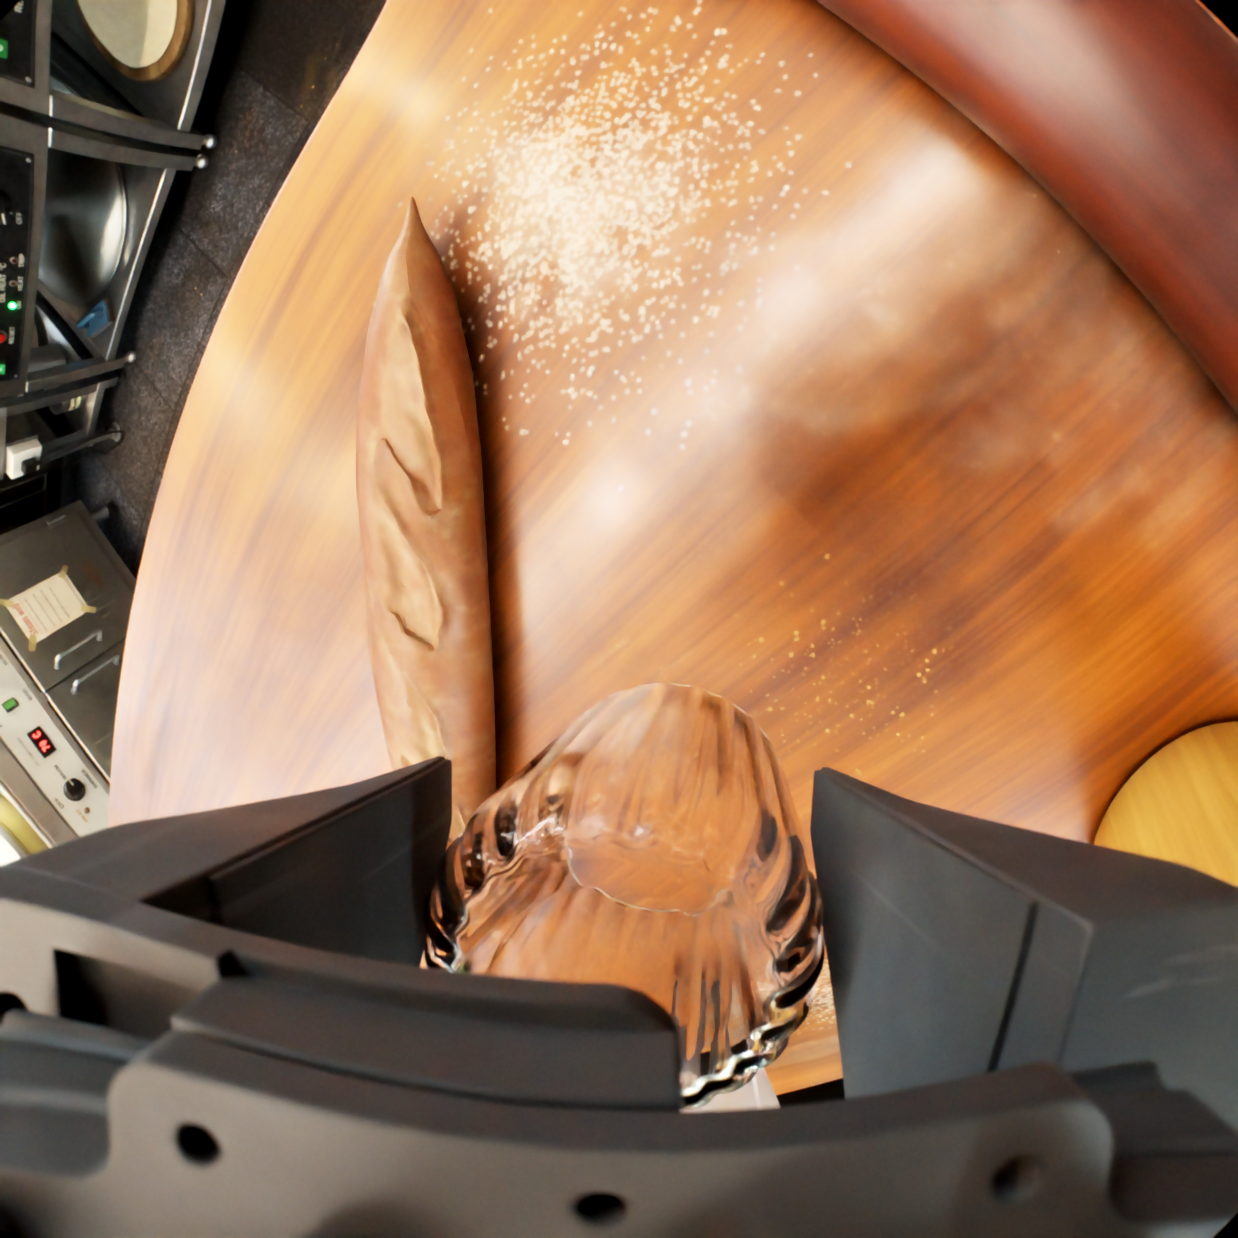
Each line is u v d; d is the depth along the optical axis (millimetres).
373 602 261
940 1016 60
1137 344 160
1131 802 208
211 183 1111
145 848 52
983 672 227
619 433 235
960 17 111
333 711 351
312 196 227
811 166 174
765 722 266
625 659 275
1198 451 165
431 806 107
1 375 1036
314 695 351
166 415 1433
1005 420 190
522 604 279
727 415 220
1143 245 123
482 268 223
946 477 205
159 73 909
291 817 71
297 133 1010
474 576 257
